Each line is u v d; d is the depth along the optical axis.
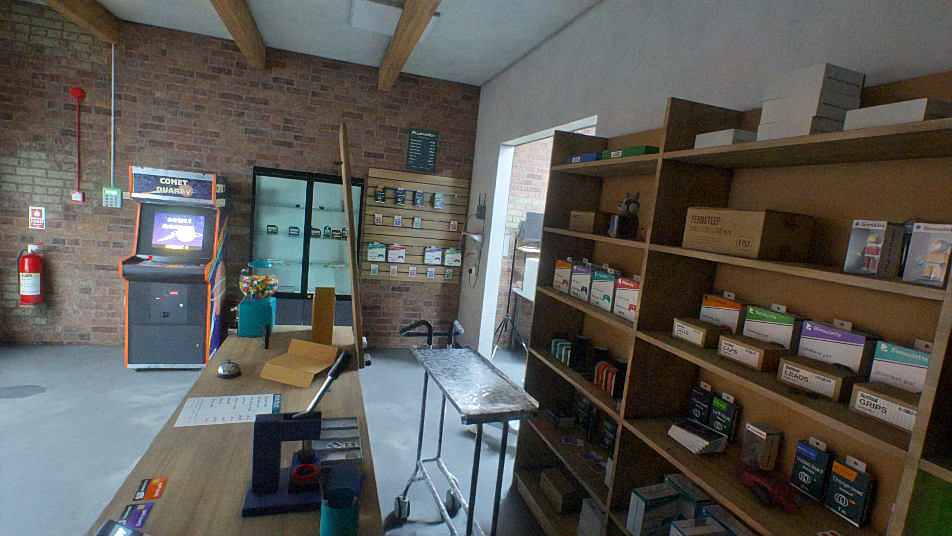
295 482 1.121
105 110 4.180
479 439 1.806
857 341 1.291
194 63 4.322
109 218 4.311
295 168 4.709
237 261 4.683
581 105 3.000
